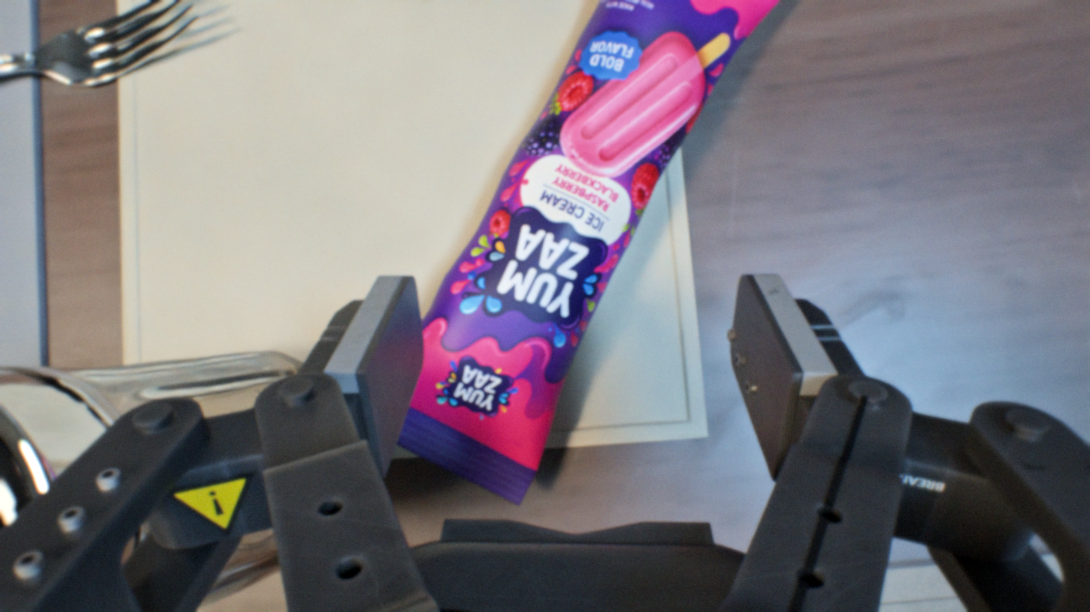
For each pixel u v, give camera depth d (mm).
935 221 225
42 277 240
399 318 125
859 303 224
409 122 236
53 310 239
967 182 225
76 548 74
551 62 235
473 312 196
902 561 216
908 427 88
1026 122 226
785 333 111
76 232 241
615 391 224
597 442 223
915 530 94
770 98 231
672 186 229
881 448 85
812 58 232
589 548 74
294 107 239
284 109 239
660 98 203
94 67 242
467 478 207
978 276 222
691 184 230
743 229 228
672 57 202
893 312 223
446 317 198
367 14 241
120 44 245
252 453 95
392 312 121
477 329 196
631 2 203
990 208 224
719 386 224
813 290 225
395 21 240
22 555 74
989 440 86
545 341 199
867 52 231
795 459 76
